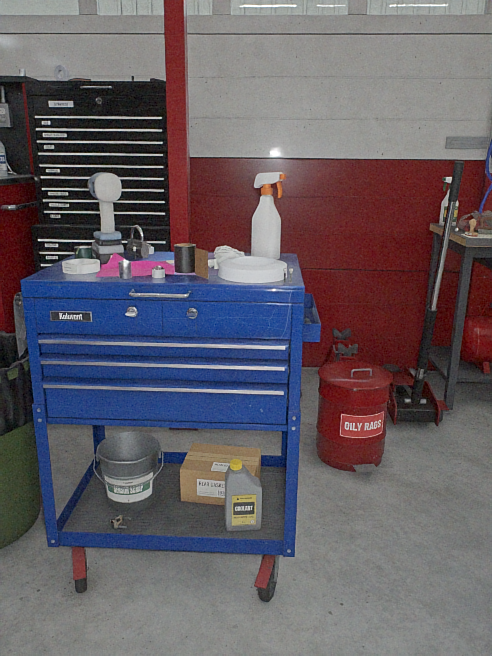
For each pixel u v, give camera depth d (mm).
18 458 1771
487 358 2788
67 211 2631
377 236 3123
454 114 2918
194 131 3007
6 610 1558
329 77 2894
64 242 2635
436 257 3044
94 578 1678
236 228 3149
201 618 1537
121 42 2895
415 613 1562
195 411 1425
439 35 2813
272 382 1390
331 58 2868
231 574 1700
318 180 3050
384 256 3154
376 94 2908
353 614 1556
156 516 1697
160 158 2568
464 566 1744
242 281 1341
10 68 2959
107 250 1533
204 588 1644
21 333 1443
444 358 3028
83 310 1359
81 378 1417
